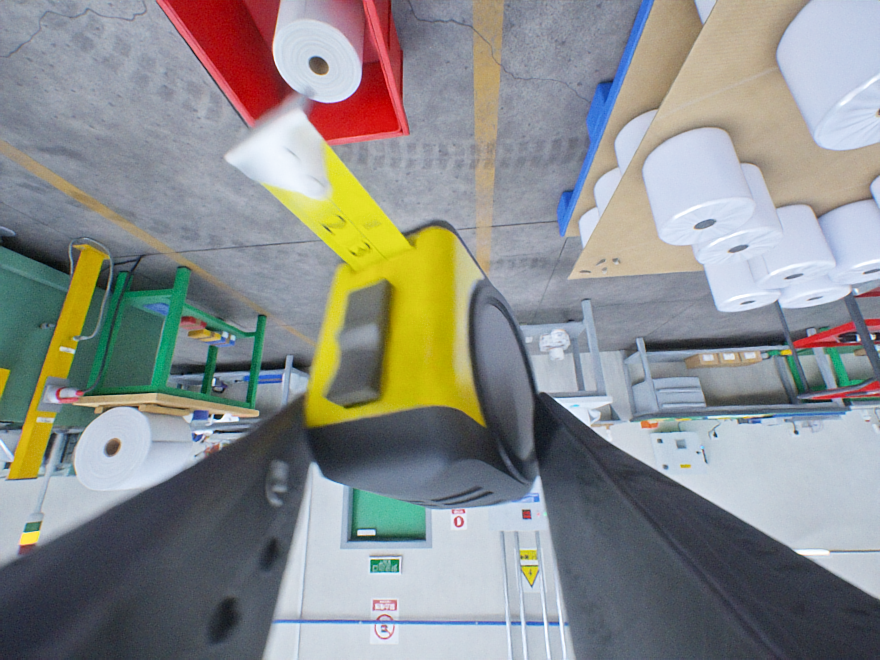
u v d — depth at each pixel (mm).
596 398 2614
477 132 1342
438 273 86
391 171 1517
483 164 1494
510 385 105
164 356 2026
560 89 1191
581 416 2871
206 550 53
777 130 902
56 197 1606
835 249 1201
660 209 915
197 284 2453
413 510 4321
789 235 1159
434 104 1229
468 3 954
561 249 2157
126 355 2402
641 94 1045
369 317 83
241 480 62
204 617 53
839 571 3623
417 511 4314
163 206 1685
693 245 1067
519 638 3704
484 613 3800
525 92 1197
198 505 53
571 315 3249
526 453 102
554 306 3029
